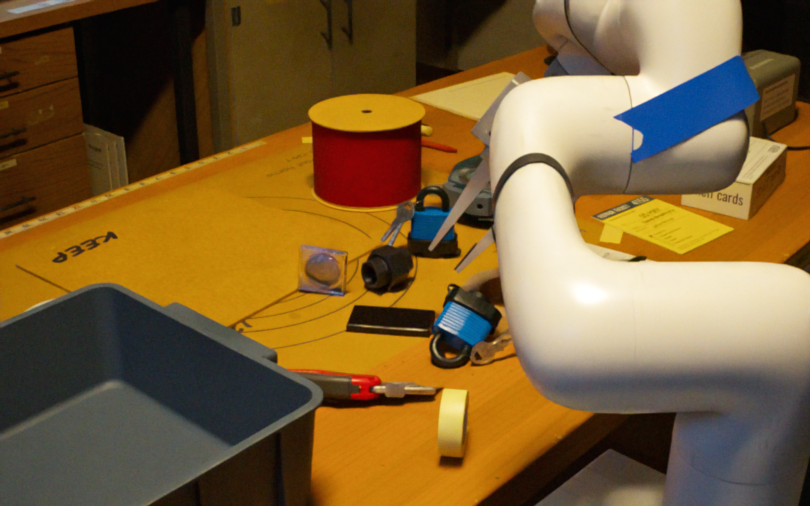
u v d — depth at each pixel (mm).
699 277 551
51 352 924
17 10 2419
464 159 1401
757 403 548
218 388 879
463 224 1312
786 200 1387
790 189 1421
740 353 535
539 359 549
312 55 3125
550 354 543
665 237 1275
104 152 2807
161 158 3288
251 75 2970
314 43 3116
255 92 3000
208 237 1267
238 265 1201
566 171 660
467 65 4602
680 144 693
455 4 4443
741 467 567
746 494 573
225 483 736
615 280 549
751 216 1335
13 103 2430
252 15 2908
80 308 939
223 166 1488
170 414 934
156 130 3258
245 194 1396
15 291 1151
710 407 556
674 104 688
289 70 3073
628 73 829
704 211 1351
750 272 554
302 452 795
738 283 547
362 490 850
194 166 1488
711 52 690
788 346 537
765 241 1271
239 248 1240
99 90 3368
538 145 647
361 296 1145
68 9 2444
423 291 1155
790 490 580
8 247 1252
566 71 944
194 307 1112
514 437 916
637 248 1253
